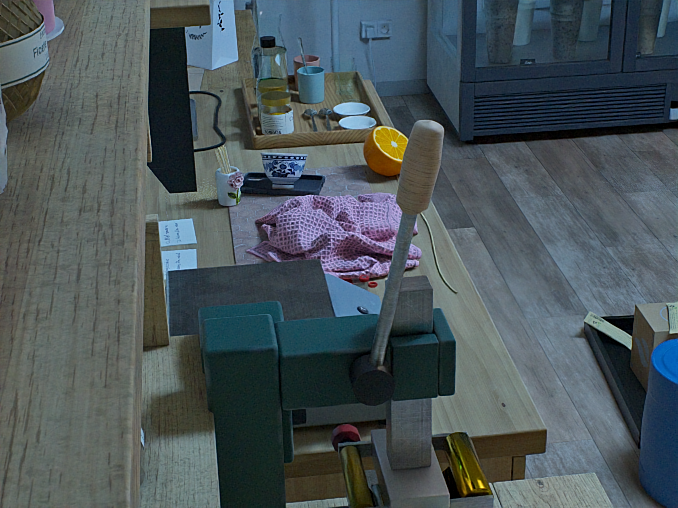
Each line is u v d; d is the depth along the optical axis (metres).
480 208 4.456
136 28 0.720
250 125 2.591
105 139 0.554
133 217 0.476
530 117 4.935
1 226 0.471
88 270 0.435
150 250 1.236
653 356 2.839
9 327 0.399
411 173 1.055
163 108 1.746
